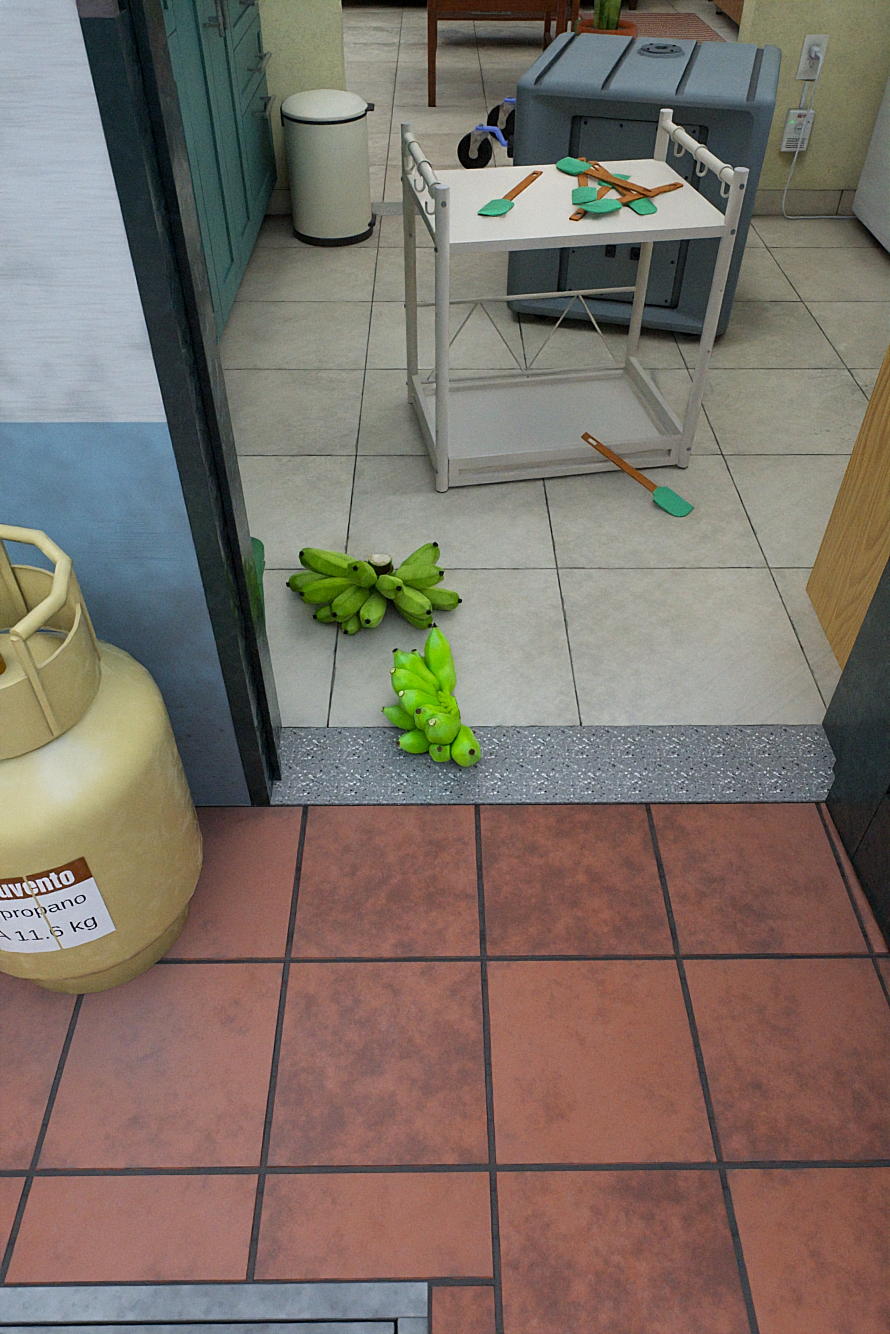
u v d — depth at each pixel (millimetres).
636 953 1232
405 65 4626
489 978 1206
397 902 1284
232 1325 941
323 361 2406
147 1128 1073
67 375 936
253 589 1276
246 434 2150
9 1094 1100
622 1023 1164
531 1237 997
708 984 1201
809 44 2833
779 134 3004
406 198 1935
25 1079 1113
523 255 2442
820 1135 1071
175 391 946
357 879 1310
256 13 2718
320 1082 1111
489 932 1252
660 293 2460
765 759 1468
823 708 1547
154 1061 1127
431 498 1972
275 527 1896
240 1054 1134
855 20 2798
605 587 1766
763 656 1634
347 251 2929
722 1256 986
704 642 1659
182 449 991
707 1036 1153
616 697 1563
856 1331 939
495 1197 1027
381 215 3158
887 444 1442
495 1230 1004
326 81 2889
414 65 4626
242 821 1380
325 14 2772
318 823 1377
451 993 1191
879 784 1232
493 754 1473
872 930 1257
